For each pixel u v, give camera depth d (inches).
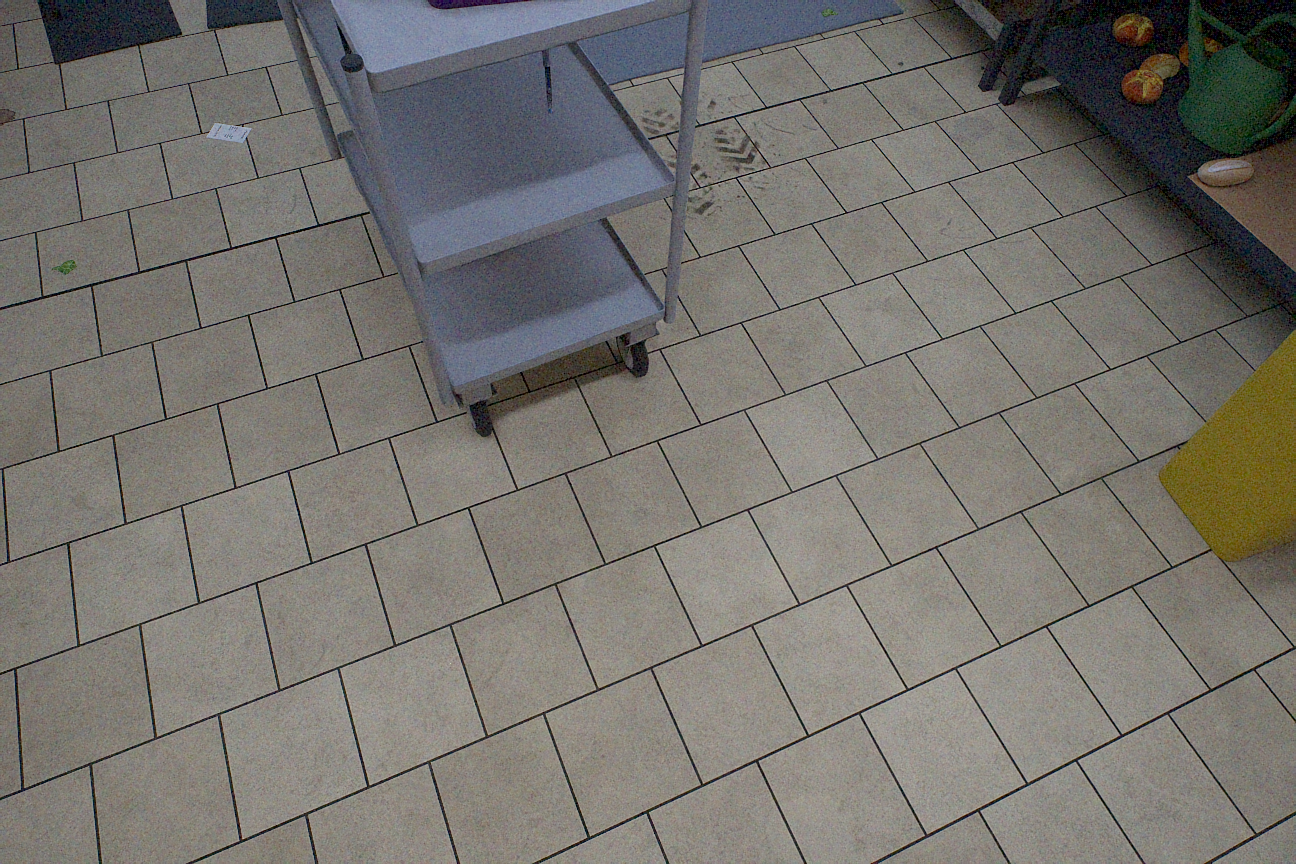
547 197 56.57
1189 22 84.67
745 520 68.87
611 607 64.66
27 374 73.61
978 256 84.93
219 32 98.90
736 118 94.44
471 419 70.22
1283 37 87.38
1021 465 72.51
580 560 66.55
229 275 80.15
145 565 65.06
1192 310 82.25
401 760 58.46
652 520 68.57
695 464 71.40
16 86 92.73
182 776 57.45
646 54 99.22
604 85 62.09
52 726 58.81
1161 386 77.39
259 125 91.00
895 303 81.36
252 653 61.88
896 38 103.10
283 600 64.02
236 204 84.91
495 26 44.65
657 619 64.30
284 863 54.98
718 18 103.56
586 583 65.58
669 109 94.82
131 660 61.32
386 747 58.86
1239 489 64.55
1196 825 58.19
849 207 87.86
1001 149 93.35
